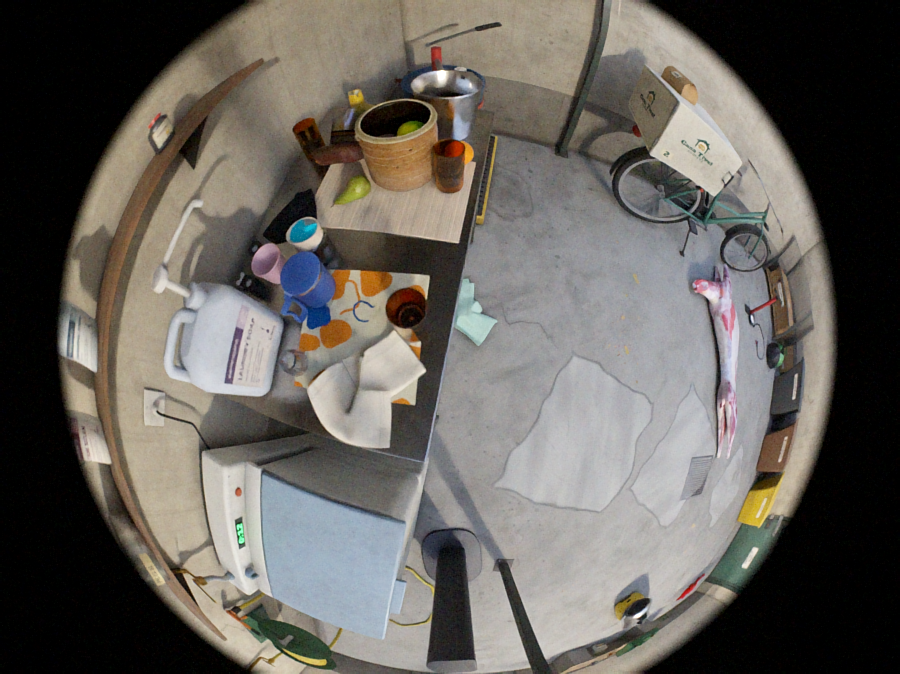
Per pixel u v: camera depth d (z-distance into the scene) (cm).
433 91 62.4
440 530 124.8
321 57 53.3
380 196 65.0
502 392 139.0
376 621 46.3
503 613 111.7
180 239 39.0
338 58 62.0
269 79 40.1
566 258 152.0
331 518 53.3
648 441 131.7
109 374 18.2
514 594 88.2
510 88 129.8
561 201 159.6
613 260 152.0
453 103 54.2
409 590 117.2
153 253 31.3
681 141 66.8
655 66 56.2
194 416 50.7
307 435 106.3
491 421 136.4
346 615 46.3
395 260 62.0
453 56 110.7
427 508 128.2
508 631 106.8
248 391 48.6
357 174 66.7
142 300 30.6
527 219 156.8
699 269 151.9
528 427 135.5
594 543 120.7
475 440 134.8
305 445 92.0
